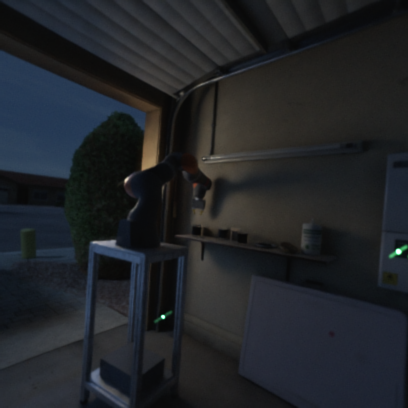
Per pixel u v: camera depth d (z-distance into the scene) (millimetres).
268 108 1925
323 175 1651
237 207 2067
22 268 4065
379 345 1333
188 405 1486
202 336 2200
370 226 1473
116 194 3621
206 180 2045
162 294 2438
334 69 1635
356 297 1502
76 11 1363
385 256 1293
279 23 1424
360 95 1535
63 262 4613
